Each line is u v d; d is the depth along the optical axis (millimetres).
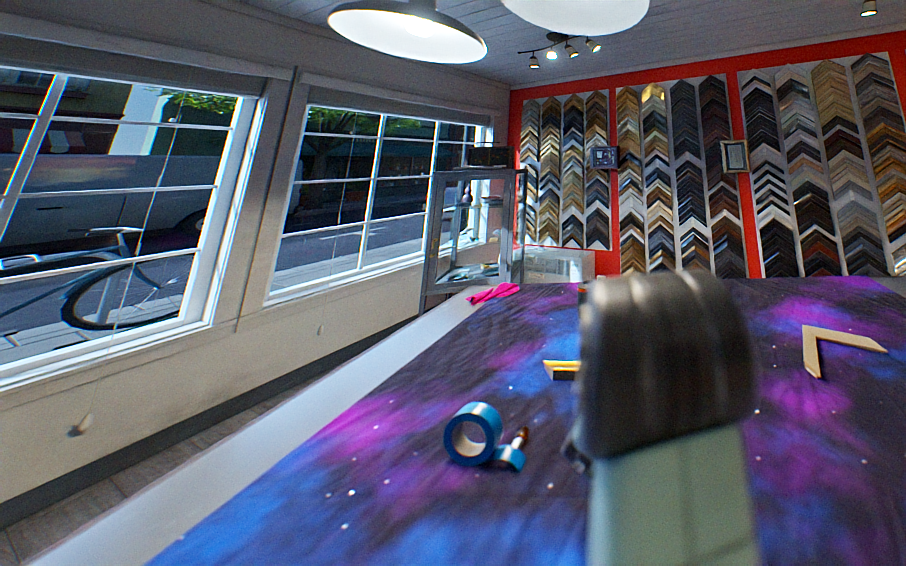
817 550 342
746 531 128
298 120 1611
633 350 143
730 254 2026
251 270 1404
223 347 1318
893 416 515
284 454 484
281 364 1465
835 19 1875
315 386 637
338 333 1669
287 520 390
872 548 342
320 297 1610
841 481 414
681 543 120
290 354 1496
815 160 1952
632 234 2304
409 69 2195
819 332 746
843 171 1880
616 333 148
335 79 1748
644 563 115
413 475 442
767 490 406
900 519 369
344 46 1851
